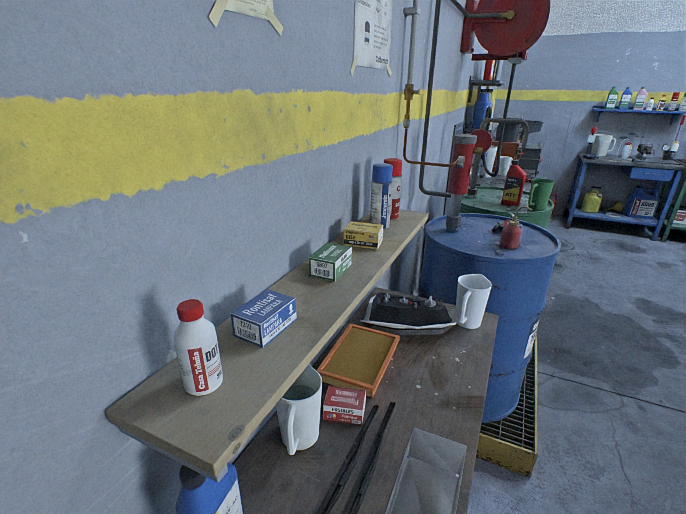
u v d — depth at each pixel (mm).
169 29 510
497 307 1564
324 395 1035
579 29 4492
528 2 2120
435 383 1082
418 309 1275
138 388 561
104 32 436
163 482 660
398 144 1538
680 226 4357
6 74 362
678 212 4419
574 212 4800
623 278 3576
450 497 780
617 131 4705
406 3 1321
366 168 1264
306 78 835
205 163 612
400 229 1200
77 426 495
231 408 529
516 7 2154
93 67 432
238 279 747
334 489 784
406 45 1403
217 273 688
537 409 1910
